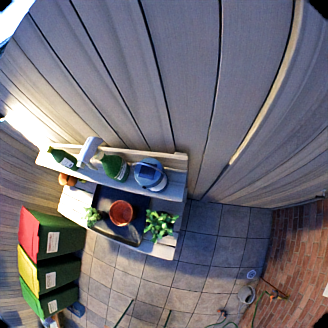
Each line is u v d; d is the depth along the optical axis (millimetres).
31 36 76
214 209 1458
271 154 310
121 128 391
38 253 759
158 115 302
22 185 1053
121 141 478
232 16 70
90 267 1410
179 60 160
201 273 1181
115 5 76
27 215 898
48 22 67
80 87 241
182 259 1300
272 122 193
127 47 147
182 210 736
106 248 1503
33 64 149
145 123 344
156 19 100
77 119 378
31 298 445
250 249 1156
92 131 444
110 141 498
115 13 89
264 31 68
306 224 601
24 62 131
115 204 716
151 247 683
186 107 257
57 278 913
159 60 167
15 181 947
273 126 201
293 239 710
